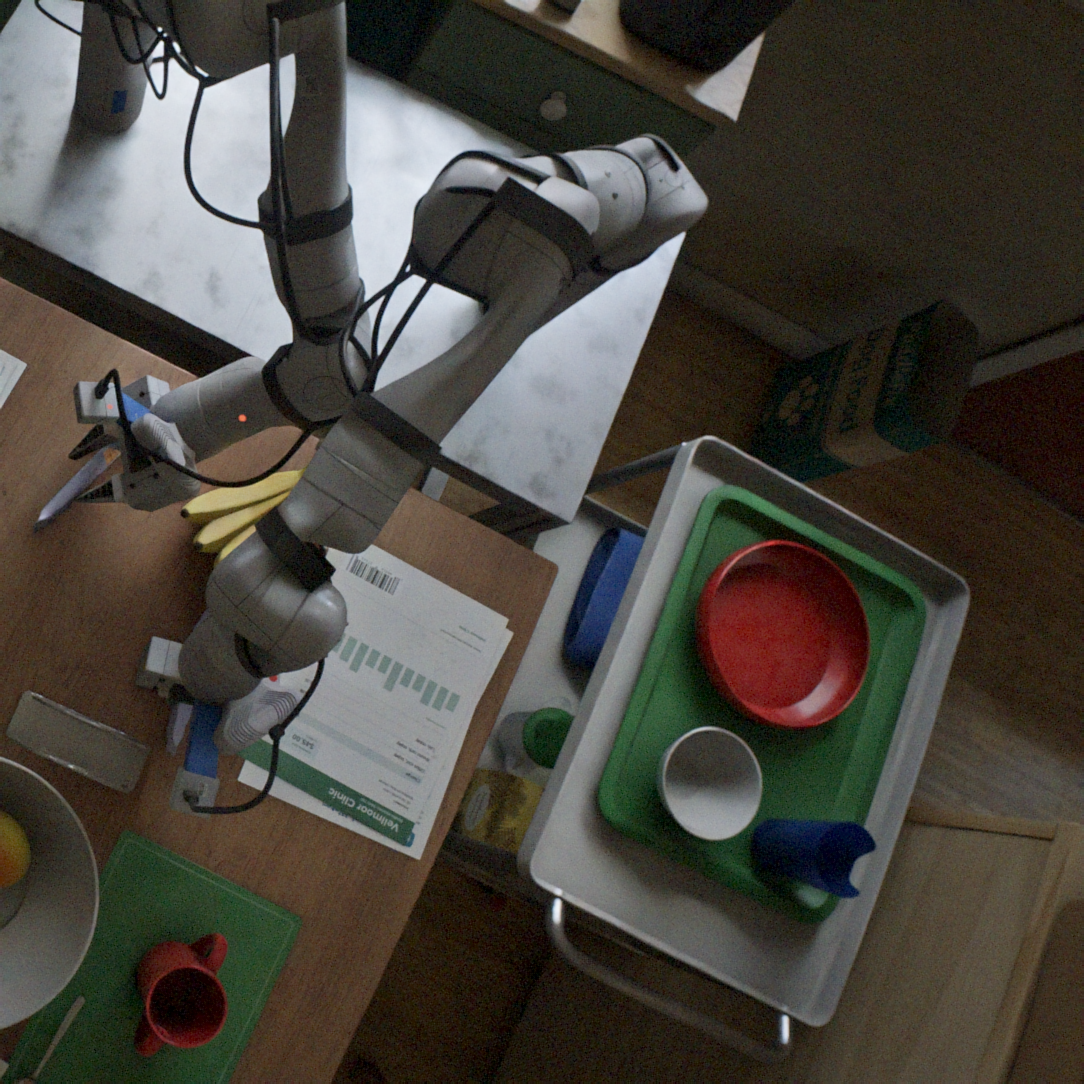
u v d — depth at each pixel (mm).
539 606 1043
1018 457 1782
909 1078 894
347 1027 959
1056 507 1829
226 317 1194
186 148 684
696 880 985
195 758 823
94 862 910
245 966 965
